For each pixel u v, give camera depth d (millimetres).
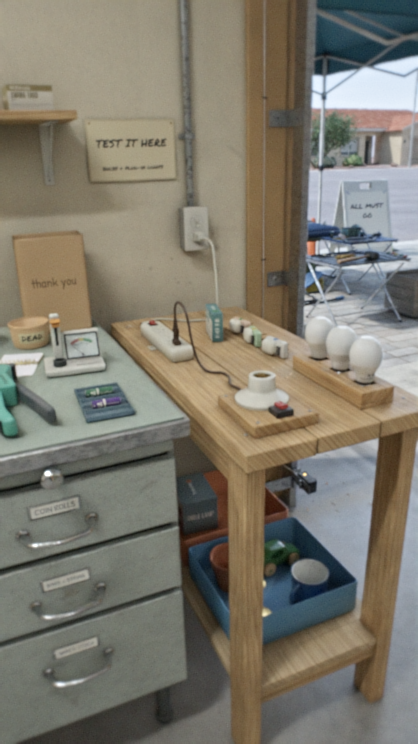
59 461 849
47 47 1293
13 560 888
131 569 988
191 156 1494
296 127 1535
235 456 875
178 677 1124
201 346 1318
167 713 1224
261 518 931
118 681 1062
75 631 983
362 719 1219
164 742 1183
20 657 954
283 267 1736
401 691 1281
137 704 1269
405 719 1215
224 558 1358
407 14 3085
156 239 1550
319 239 5146
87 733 1205
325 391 1054
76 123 1372
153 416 925
